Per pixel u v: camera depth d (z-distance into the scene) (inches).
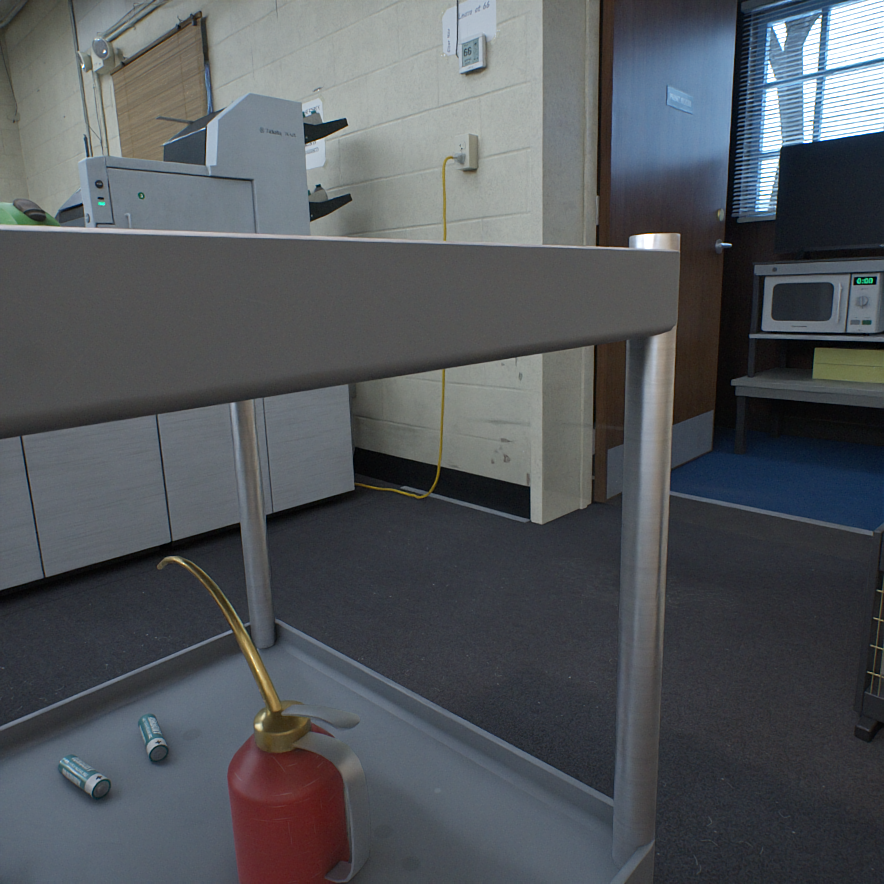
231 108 88.26
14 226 5.20
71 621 72.95
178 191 85.31
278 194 94.54
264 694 16.21
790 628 66.66
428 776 20.04
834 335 121.85
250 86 131.25
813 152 123.96
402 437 117.05
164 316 6.10
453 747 21.23
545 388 93.93
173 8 146.75
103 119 181.39
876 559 48.96
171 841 17.94
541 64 84.82
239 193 91.00
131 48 163.95
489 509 104.53
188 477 89.71
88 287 5.61
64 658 65.48
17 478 75.62
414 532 96.20
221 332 6.52
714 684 57.89
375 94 107.30
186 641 67.97
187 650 25.89
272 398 97.04
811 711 53.87
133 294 5.88
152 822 18.61
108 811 19.06
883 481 112.58
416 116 101.91
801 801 44.68
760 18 141.25
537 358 93.12
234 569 85.33
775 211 140.28
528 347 10.21
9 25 222.96
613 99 93.09
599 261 11.30
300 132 95.68
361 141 111.50
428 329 8.56
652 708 15.52
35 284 5.32
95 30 176.65
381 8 103.18
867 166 118.49
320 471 104.62
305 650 26.67
